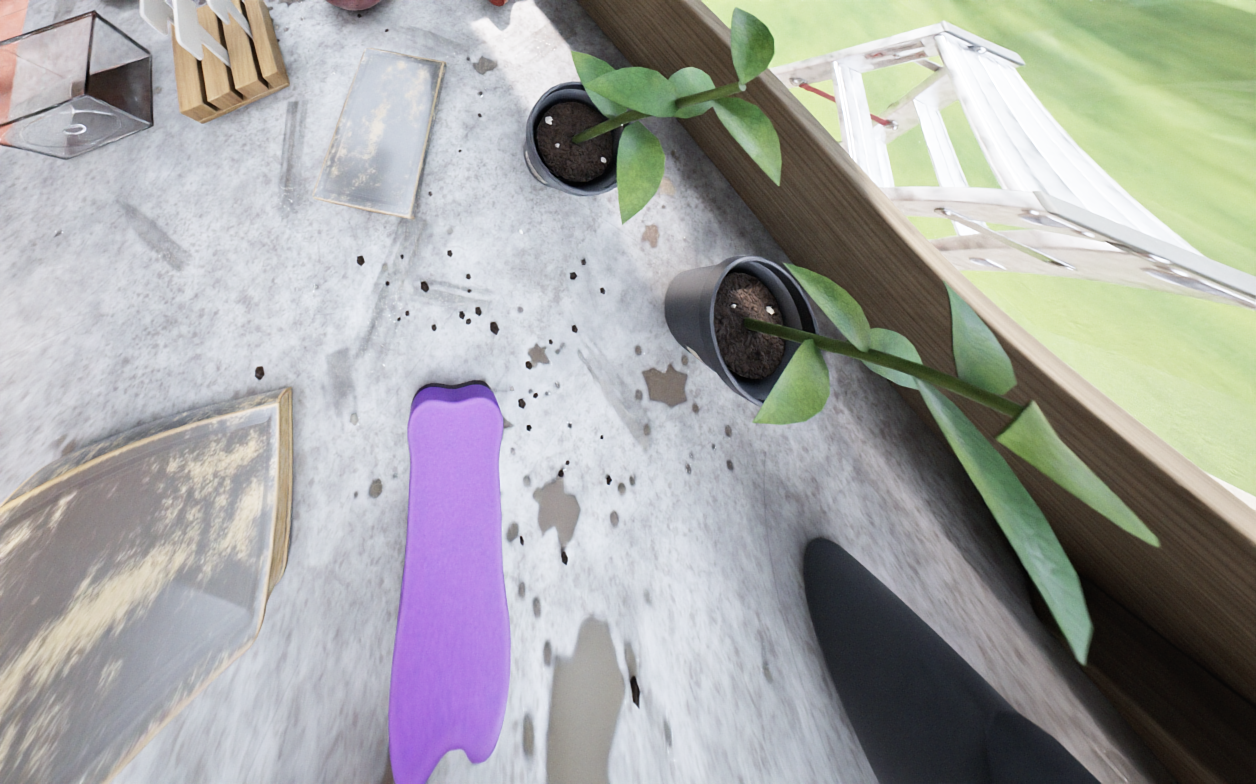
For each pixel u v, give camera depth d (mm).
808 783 141
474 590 133
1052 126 553
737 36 120
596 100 195
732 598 156
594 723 137
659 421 193
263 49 283
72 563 133
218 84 261
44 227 209
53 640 126
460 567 136
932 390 109
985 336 109
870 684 140
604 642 145
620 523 164
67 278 196
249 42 288
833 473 184
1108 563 164
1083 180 491
